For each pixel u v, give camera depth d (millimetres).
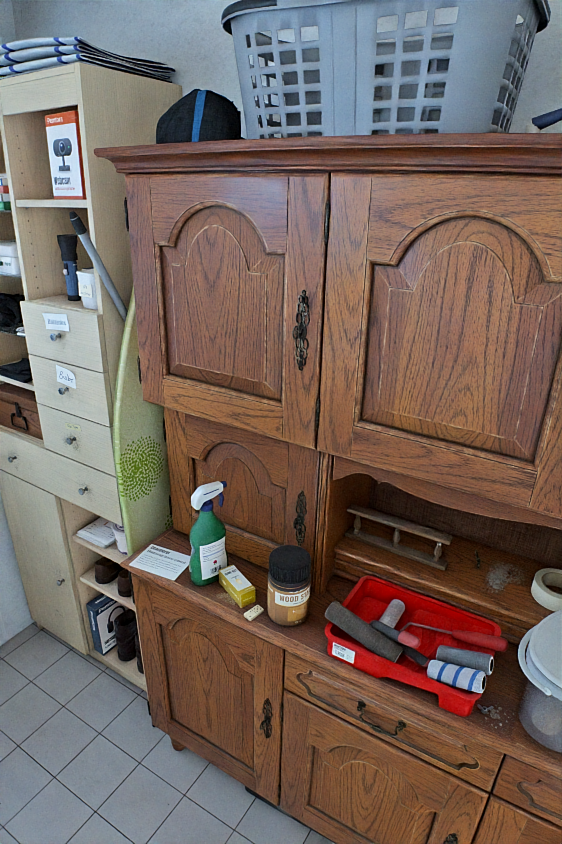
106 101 1229
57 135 1271
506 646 1083
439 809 1139
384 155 841
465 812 1099
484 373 881
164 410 1421
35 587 2135
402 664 1110
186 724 1615
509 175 763
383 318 948
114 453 1454
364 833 1324
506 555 1346
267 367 1121
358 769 1243
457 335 884
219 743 1549
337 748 1274
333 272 962
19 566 2150
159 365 1285
